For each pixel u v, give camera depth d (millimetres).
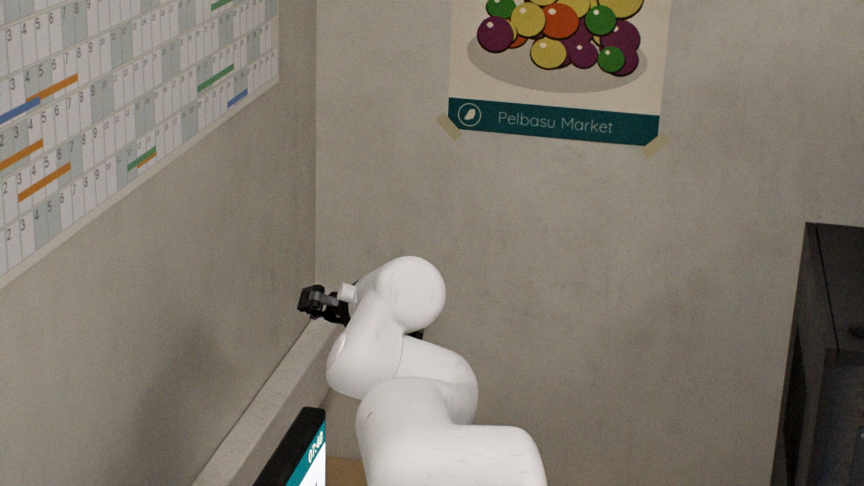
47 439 1282
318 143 2103
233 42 1680
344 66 2054
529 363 2147
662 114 1973
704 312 2057
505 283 2112
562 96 1994
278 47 1863
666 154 1991
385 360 1306
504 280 2111
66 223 1272
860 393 1599
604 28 1949
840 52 1890
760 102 1937
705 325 2063
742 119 1950
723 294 2041
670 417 2125
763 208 1985
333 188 2122
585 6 1945
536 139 2026
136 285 1457
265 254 1904
